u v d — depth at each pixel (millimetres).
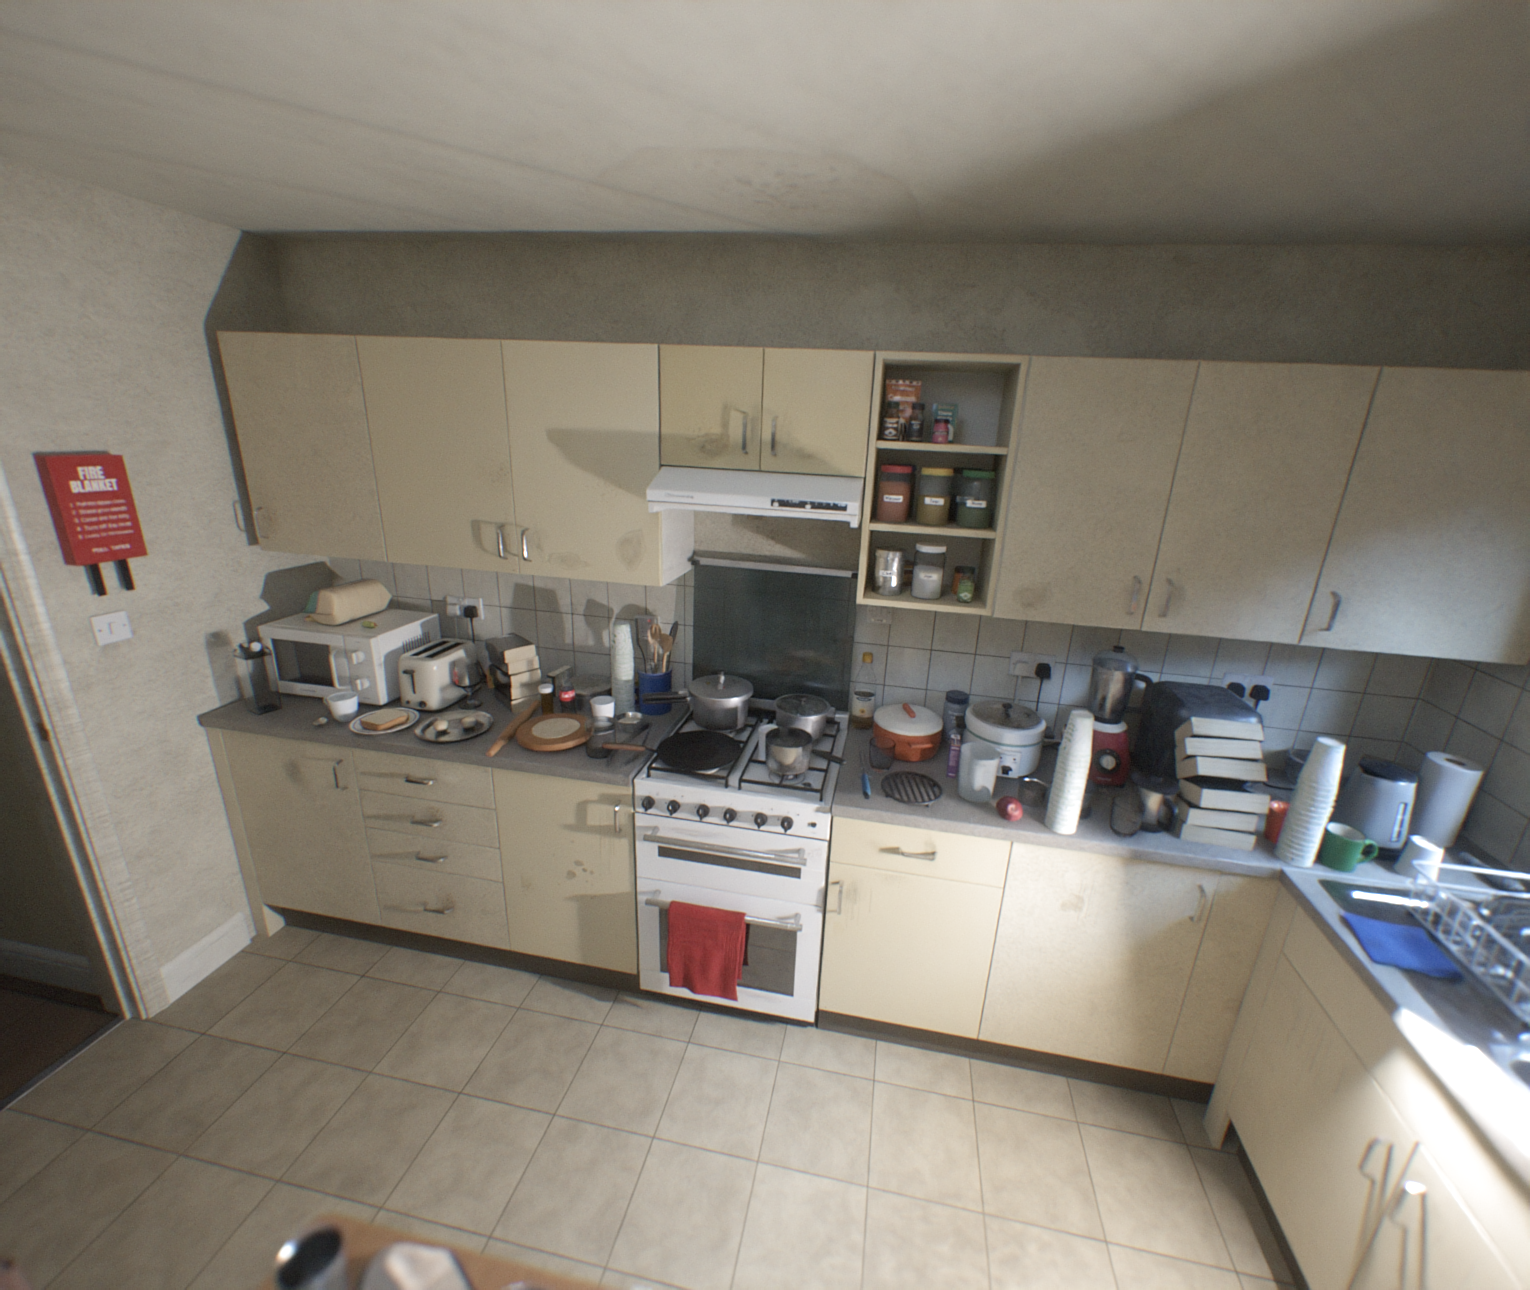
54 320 1690
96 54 1074
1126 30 879
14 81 1182
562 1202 1641
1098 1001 1859
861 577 1906
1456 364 1752
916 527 1848
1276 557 1676
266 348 2009
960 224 1709
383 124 1283
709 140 1282
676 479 1837
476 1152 1742
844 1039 2120
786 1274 1523
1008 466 1746
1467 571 1609
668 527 2019
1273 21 846
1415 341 1754
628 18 908
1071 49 928
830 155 1323
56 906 2074
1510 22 825
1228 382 1583
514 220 1868
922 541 2135
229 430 2150
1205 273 1793
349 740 2047
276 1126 1781
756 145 1294
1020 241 1828
